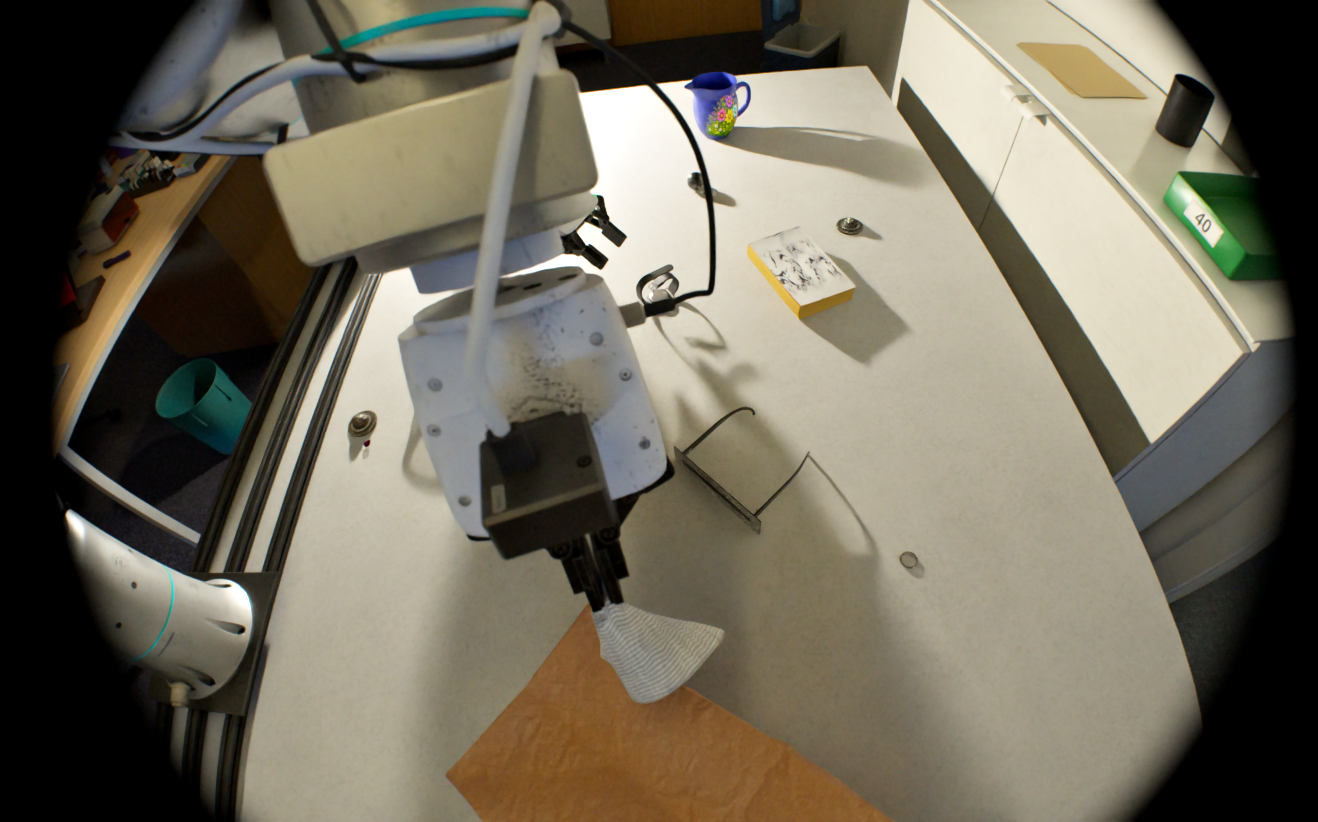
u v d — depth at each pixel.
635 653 0.292
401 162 0.150
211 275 1.719
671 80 2.961
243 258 1.727
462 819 0.517
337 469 0.782
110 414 1.840
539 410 0.226
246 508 0.732
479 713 0.579
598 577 0.295
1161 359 0.690
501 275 0.200
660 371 0.834
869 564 0.638
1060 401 0.739
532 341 0.215
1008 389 0.759
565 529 0.185
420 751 0.558
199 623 0.555
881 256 0.937
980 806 0.482
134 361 2.081
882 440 0.731
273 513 0.747
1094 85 0.869
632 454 0.244
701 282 0.938
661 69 3.058
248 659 0.600
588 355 0.223
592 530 0.189
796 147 1.156
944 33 1.130
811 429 0.751
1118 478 0.818
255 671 0.613
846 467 0.713
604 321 0.222
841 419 0.756
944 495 0.678
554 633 0.625
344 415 0.840
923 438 0.727
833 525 0.670
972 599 0.602
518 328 0.212
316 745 0.564
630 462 0.245
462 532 0.708
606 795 0.332
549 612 0.639
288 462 0.797
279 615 0.658
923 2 1.191
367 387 0.870
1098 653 0.549
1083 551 0.616
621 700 0.366
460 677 0.603
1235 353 0.561
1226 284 0.580
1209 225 0.598
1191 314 0.627
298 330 0.956
